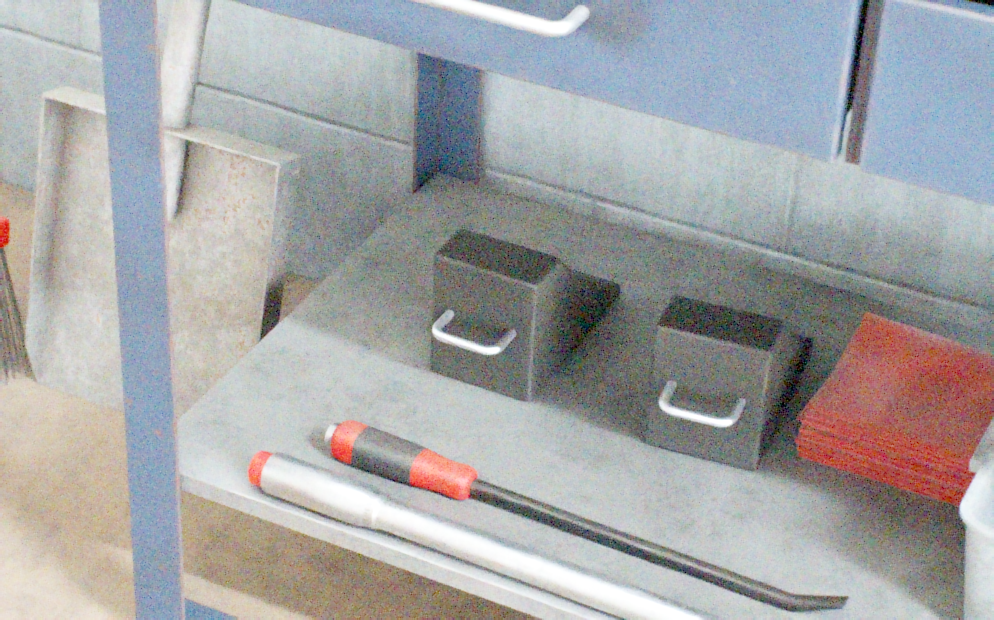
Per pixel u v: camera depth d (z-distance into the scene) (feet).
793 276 7.245
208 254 7.305
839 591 6.007
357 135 7.879
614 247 7.344
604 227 7.441
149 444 6.261
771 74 4.764
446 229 7.392
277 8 5.257
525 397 6.617
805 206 7.214
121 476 7.327
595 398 6.664
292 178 7.070
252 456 6.374
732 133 4.876
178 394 7.489
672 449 6.460
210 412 6.533
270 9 5.267
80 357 7.615
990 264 7.023
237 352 7.352
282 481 6.147
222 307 7.333
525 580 5.938
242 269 7.266
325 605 6.859
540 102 7.470
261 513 6.235
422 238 7.341
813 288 7.193
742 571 6.055
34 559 6.982
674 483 6.351
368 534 6.116
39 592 6.860
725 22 4.752
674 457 6.448
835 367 6.603
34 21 8.286
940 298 7.160
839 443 6.380
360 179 7.970
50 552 7.011
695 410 6.361
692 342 6.245
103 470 7.349
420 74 7.363
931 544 6.182
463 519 6.184
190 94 7.118
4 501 7.203
